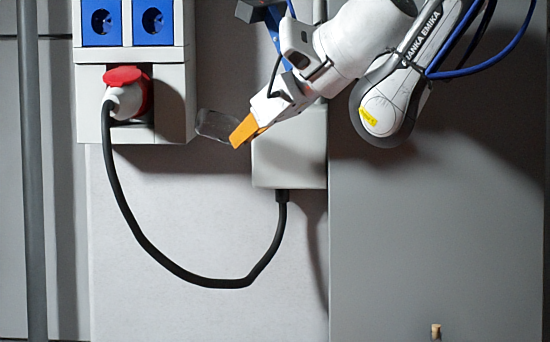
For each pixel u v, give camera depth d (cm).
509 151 182.6
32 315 264.0
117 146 211.0
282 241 206.9
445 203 185.5
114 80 190.8
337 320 191.2
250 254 208.3
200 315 211.5
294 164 197.3
